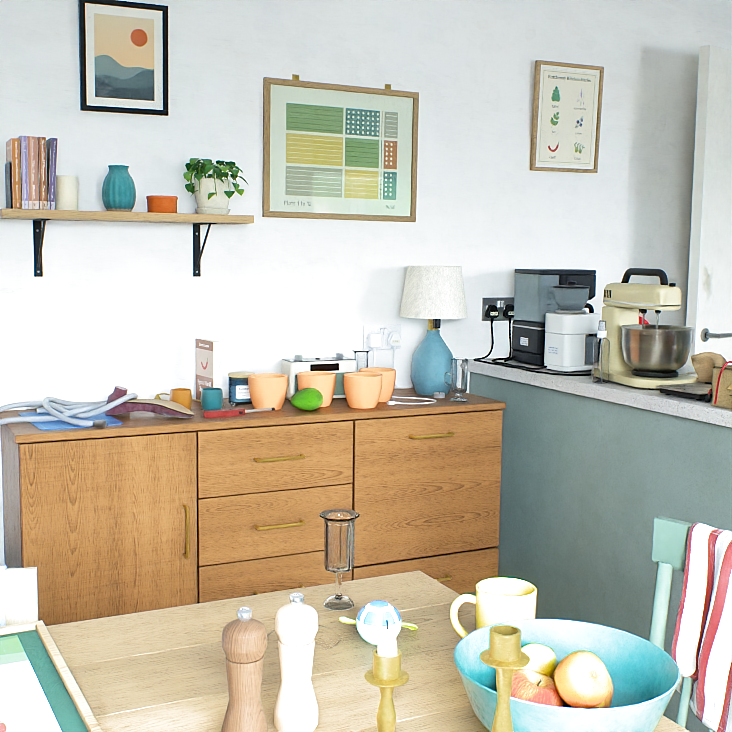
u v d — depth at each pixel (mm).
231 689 1098
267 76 3203
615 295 3072
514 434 3417
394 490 3073
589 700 1084
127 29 2970
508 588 1394
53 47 2908
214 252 3188
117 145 3018
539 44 3646
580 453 3100
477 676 1186
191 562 2806
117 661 1343
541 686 1133
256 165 3219
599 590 3043
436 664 1346
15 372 2958
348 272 3403
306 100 3260
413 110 3429
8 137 2880
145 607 2761
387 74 3389
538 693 1104
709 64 3603
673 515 2747
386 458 3049
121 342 3087
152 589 2764
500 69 3584
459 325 3622
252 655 1086
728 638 1518
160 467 2737
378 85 3379
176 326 3158
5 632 1415
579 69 3699
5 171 2836
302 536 2951
